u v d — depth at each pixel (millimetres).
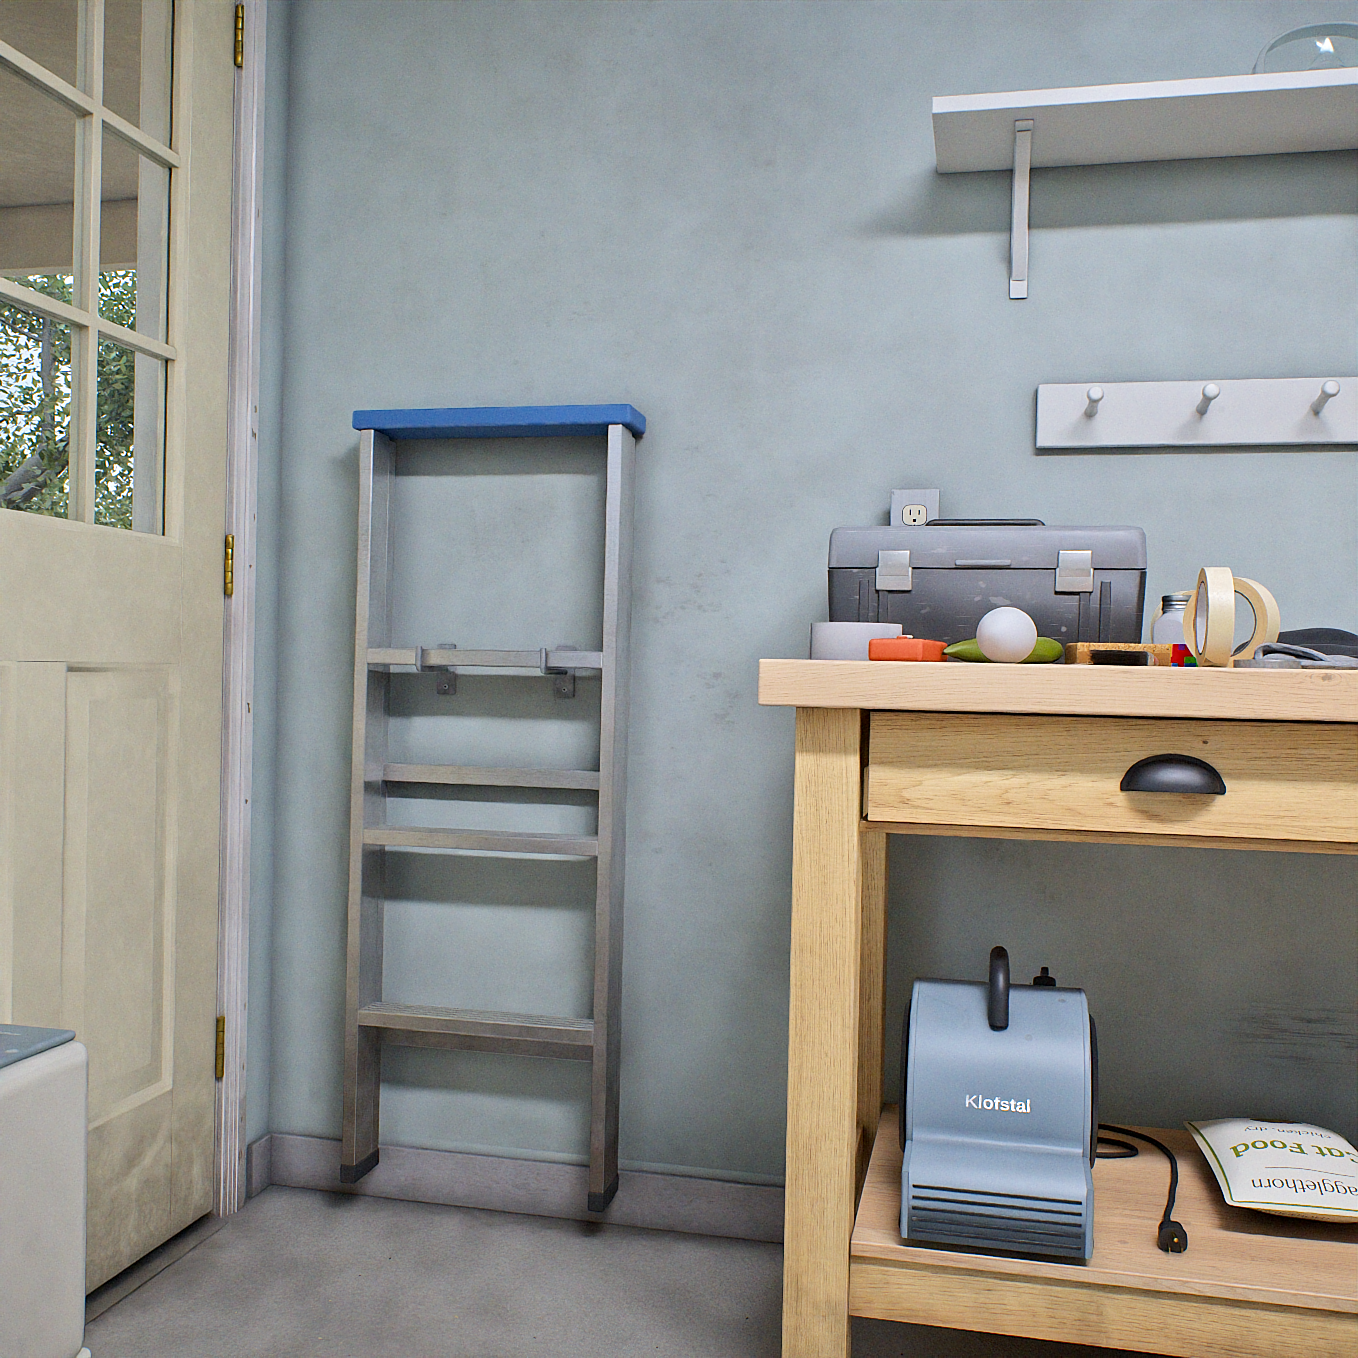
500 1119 2144
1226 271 1899
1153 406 1903
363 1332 1737
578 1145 2115
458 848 2044
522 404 2132
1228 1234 1505
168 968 1955
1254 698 1319
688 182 2071
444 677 2158
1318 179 1872
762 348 2046
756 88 2047
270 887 2221
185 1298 1819
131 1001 1868
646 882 2089
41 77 1657
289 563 2223
